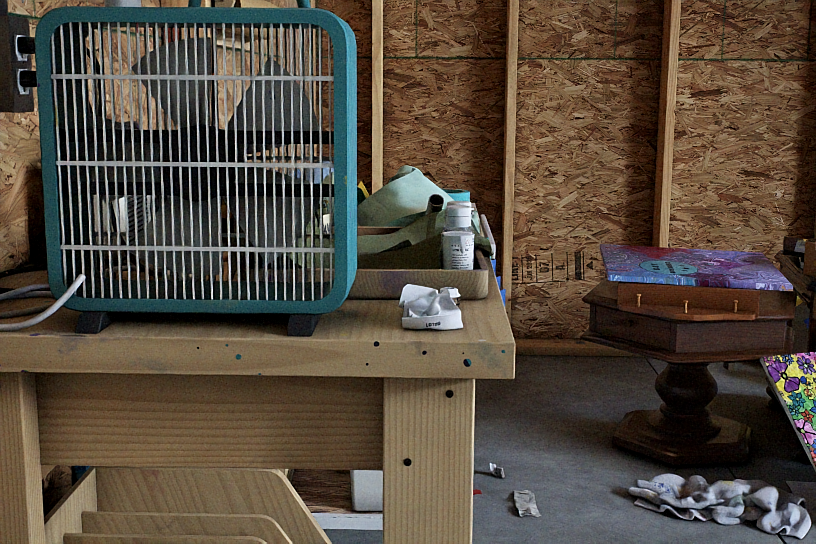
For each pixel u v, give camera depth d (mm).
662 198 4246
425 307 1046
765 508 2706
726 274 2991
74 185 991
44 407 1052
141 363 965
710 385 3196
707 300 2895
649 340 3006
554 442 3322
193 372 966
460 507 1019
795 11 4235
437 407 1002
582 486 2962
